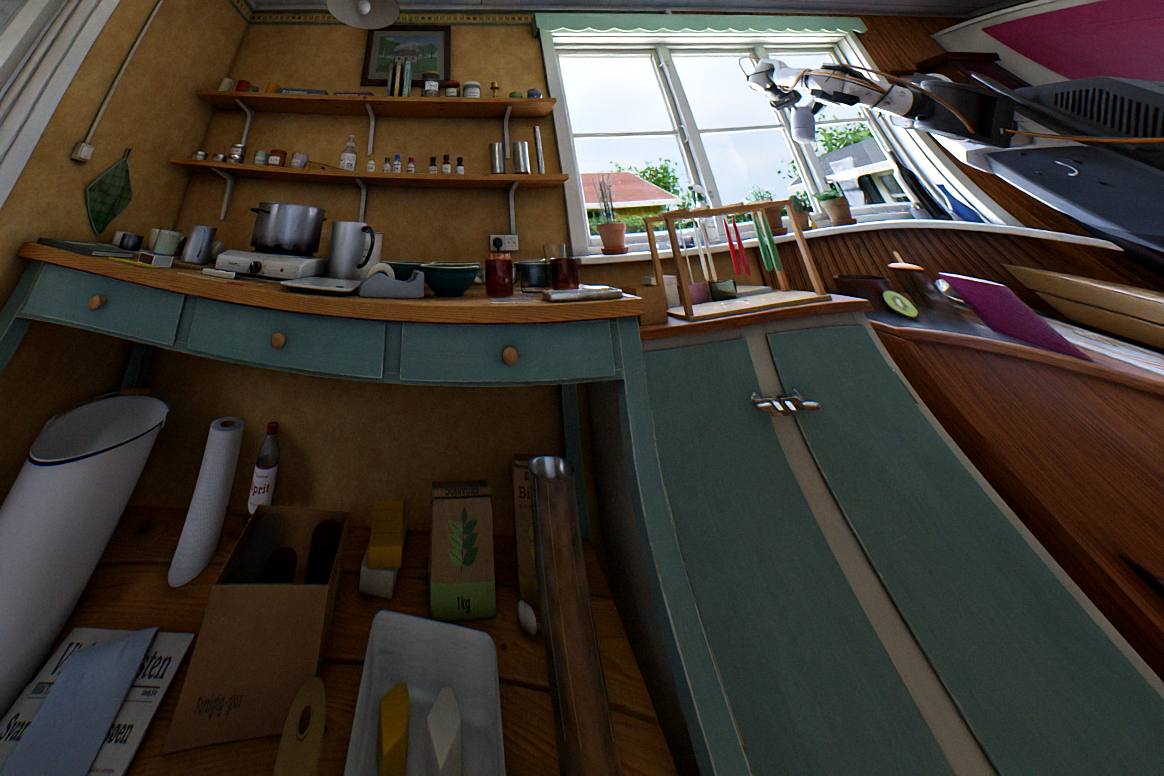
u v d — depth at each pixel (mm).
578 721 433
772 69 1098
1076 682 510
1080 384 666
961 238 1086
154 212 1160
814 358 666
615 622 576
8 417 657
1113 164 608
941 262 1043
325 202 1331
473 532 623
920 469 581
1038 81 1362
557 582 479
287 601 526
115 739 486
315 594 529
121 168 1022
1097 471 611
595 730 430
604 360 589
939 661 500
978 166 721
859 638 500
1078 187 630
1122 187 606
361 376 590
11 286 665
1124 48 1238
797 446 595
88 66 932
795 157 1432
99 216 915
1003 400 643
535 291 843
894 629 511
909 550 538
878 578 528
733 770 378
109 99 994
